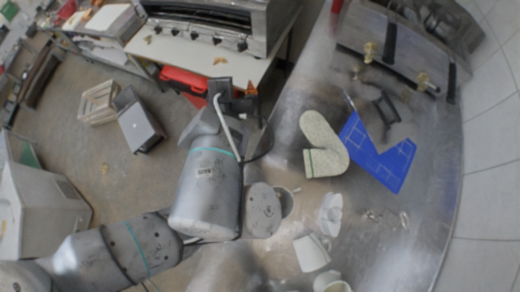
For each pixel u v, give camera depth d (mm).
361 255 475
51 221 839
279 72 1735
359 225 506
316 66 682
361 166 560
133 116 1370
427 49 454
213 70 842
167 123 1621
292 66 1628
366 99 621
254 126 1579
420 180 532
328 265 474
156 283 1184
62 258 123
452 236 333
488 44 297
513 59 180
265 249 500
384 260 460
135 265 187
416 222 487
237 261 491
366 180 547
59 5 1301
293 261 485
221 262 490
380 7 459
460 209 348
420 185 526
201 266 486
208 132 285
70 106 1788
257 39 722
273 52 862
